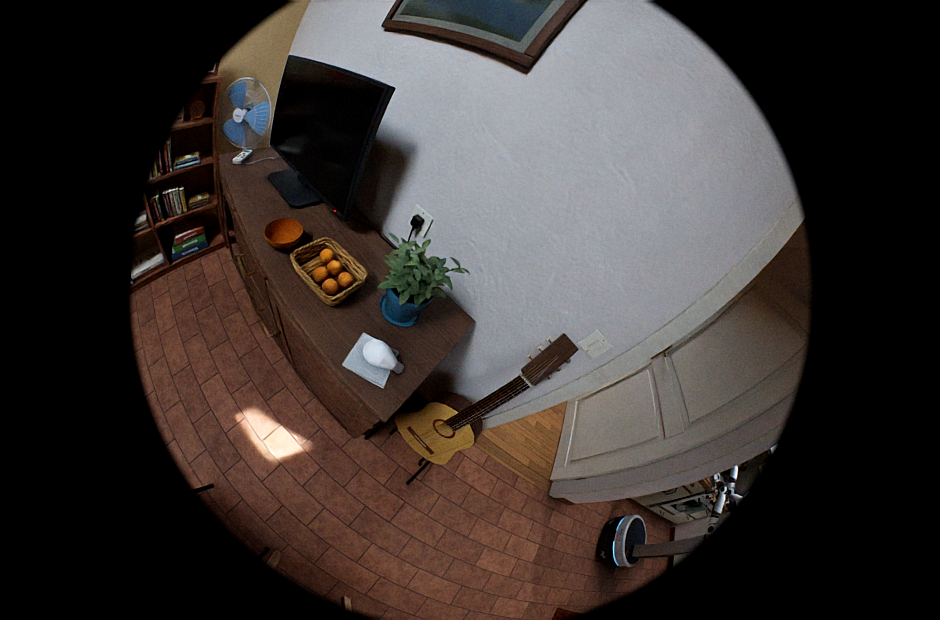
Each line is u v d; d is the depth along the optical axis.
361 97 0.401
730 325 0.831
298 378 0.964
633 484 0.781
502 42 0.346
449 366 0.977
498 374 0.852
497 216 0.590
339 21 0.435
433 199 0.657
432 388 1.142
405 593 0.436
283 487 0.572
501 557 0.760
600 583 0.651
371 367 0.470
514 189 0.537
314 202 0.671
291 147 0.586
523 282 0.639
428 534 0.749
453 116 0.510
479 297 0.735
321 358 0.440
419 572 0.561
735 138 0.206
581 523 1.089
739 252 0.302
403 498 0.846
